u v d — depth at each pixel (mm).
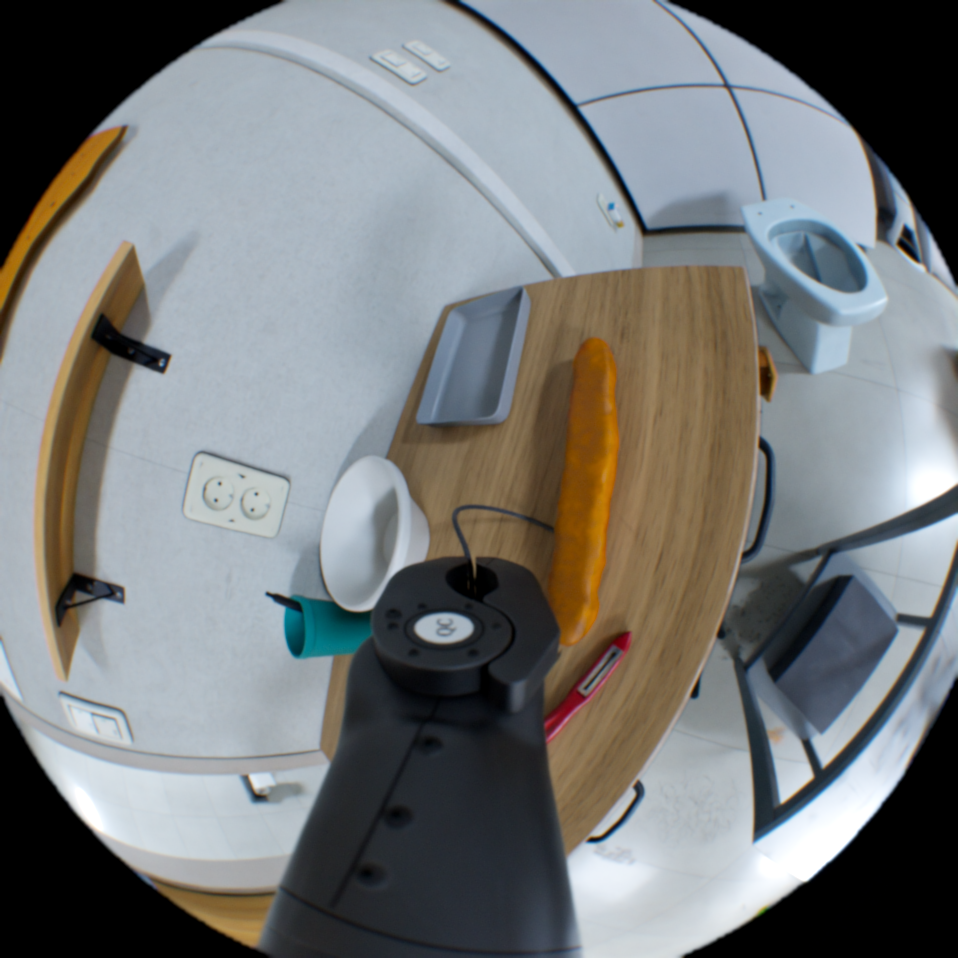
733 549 169
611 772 165
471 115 380
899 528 165
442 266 446
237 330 268
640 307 253
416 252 407
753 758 194
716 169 566
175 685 237
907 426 318
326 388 366
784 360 688
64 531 123
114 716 142
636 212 1088
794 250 463
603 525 215
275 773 1064
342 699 384
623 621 205
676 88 295
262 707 334
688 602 180
